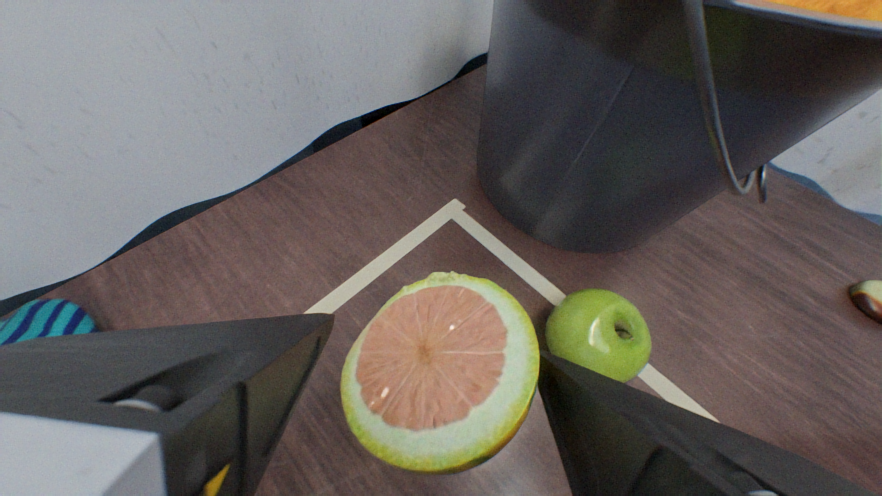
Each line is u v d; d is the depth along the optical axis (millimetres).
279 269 291
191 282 279
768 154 197
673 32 137
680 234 347
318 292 282
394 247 312
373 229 322
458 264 307
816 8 136
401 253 309
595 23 155
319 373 247
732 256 336
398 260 305
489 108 281
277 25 278
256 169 339
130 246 383
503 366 82
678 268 323
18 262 242
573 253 324
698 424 60
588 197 247
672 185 217
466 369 85
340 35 327
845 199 385
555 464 226
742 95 153
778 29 120
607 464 59
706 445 52
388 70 392
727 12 121
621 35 151
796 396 263
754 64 136
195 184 308
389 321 105
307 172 357
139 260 286
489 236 327
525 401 74
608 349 210
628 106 177
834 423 254
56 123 219
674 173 206
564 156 228
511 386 78
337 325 268
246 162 325
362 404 86
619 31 150
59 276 268
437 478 217
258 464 54
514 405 74
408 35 369
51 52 195
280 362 55
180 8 218
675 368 268
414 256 309
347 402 87
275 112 320
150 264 285
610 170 217
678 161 196
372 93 403
